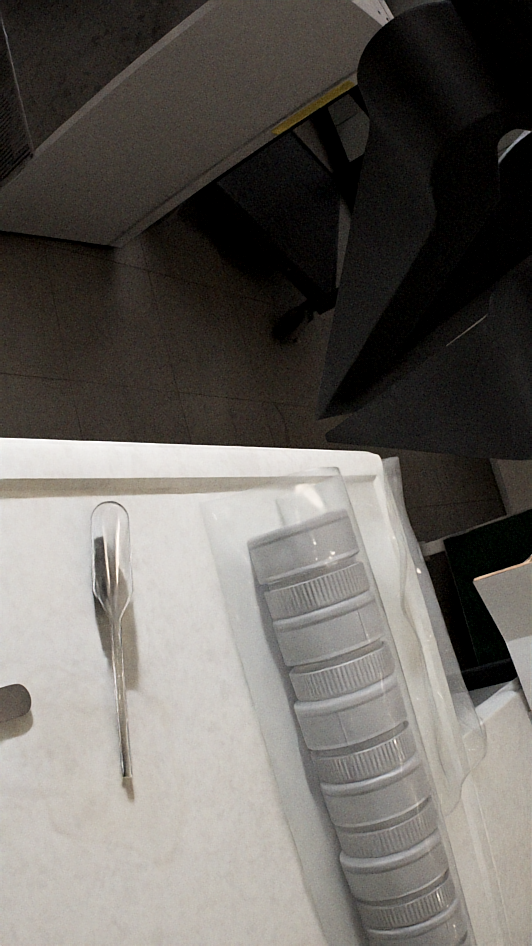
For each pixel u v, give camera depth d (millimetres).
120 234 1771
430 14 84
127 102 1259
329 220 2412
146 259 1921
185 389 1864
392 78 86
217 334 2051
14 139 1357
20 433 1424
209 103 1351
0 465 269
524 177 117
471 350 99
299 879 311
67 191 1483
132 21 1172
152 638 301
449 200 94
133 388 1719
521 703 559
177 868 264
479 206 98
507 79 82
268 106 1426
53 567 275
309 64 1320
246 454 388
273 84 1353
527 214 117
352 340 126
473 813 442
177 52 1165
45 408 1495
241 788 306
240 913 277
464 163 87
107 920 231
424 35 83
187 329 1954
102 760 260
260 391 2116
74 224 1629
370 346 125
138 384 1737
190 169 1575
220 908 271
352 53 1321
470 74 81
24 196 1437
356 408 149
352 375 133
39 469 282
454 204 95
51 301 1606
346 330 127
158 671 297
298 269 2108
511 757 516
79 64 1249
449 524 2793
